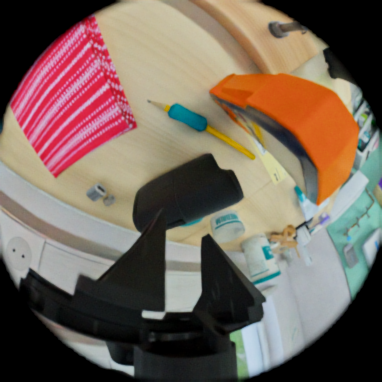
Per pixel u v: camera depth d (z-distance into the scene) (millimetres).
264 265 334
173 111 114
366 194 480
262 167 200
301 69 81
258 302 60
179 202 128
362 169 556
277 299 520
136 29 54
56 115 84
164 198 137
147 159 164
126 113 107
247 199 257
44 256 95
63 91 69
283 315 440
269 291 429
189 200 125
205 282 96
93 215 230
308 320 459
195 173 138
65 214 188
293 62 65
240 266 499
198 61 90
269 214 327
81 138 112
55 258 108
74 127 102
